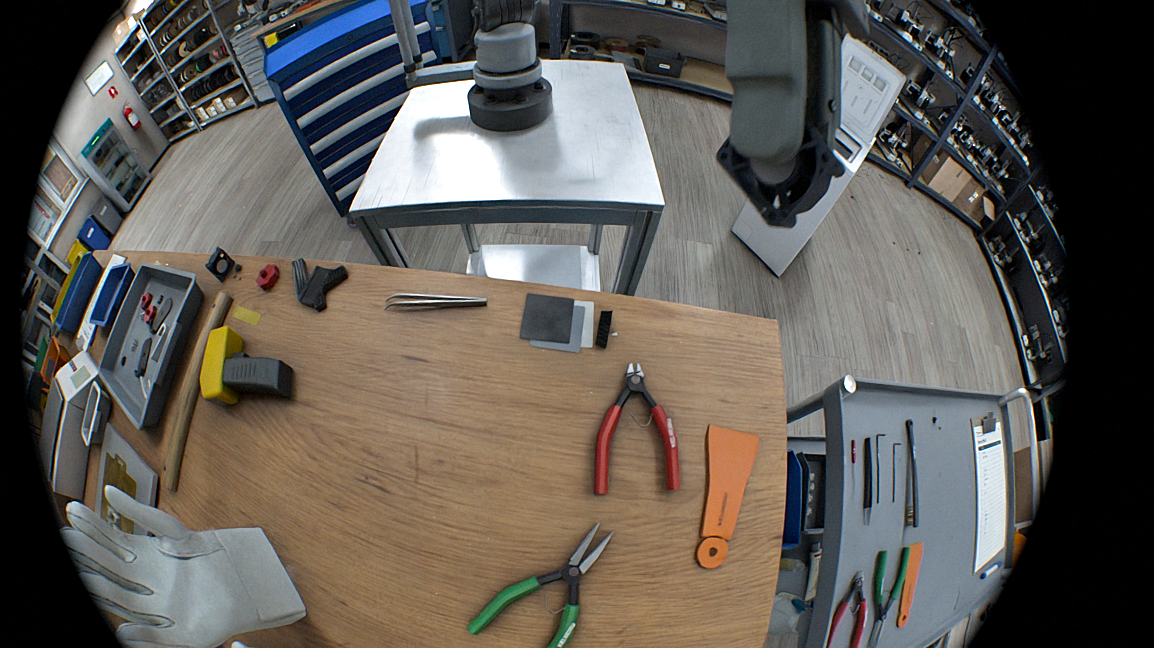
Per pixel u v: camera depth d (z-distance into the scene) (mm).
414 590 252
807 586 505
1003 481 227
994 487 232
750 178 130
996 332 1259
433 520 284
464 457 310
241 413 321
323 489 290
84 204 1492
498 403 332
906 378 1195
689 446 309
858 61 754
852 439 340
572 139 557
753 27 82
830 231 1608
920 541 249
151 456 277
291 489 287
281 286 399
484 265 1189
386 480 298
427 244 1556
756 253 1495
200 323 378
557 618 244
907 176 1851
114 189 1804
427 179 522
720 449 303
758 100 93
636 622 238
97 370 305
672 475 286
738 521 273
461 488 298
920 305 1387
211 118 2594
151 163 2563
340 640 218
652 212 506
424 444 315
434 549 272
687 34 2142
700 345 354
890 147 1842
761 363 342
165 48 1467
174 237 1790
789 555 554
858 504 300
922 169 1693
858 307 1385
